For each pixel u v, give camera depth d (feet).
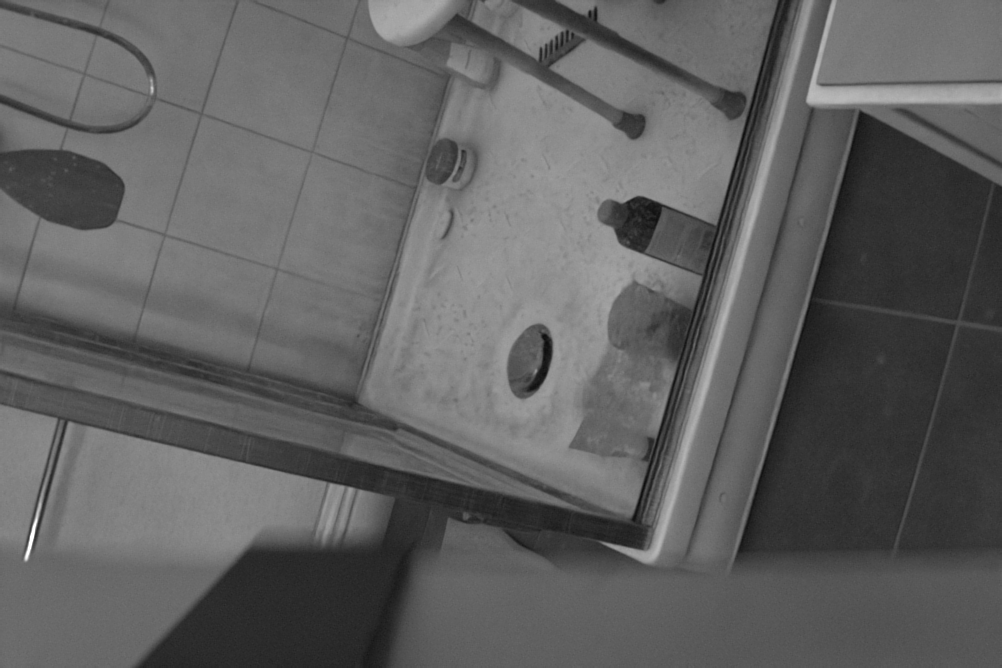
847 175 5.336
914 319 4.839
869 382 4.953
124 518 7.094
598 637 0.196
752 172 5.187
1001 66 2.851
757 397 5.283
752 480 5.326
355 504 7.722
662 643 0.194
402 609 0.206
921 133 3.527
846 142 5.359
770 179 5.156
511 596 0.211
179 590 0.212
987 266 4.602
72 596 0.208
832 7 3.423
